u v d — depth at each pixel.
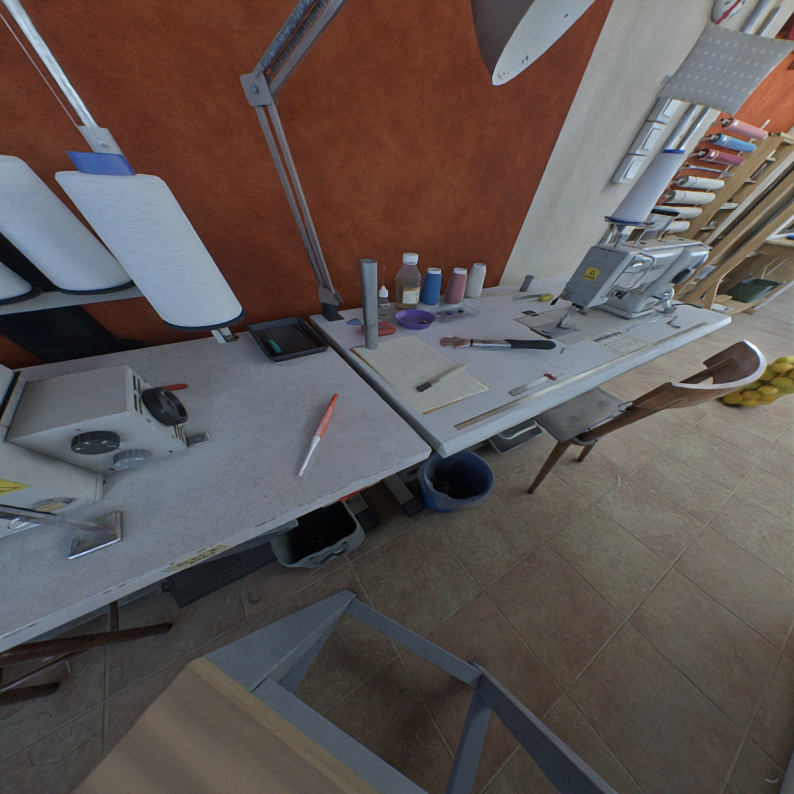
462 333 0.660
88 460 0.290
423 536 0.945
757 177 4.700
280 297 0.728
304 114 0.486
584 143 0.806
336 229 0.662
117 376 0.305
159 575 0.268
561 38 0.579
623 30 0.624
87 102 0.377
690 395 0.524
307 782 0.123
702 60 0.597
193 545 0.273
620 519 1.043
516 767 0.592
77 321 0.467
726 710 0.679
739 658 0.757
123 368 0.316
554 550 0.940
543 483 1.140
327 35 0.430
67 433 0.256
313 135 0.513
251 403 0.430
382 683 0.673
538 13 0.304
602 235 1.219
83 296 0.391
